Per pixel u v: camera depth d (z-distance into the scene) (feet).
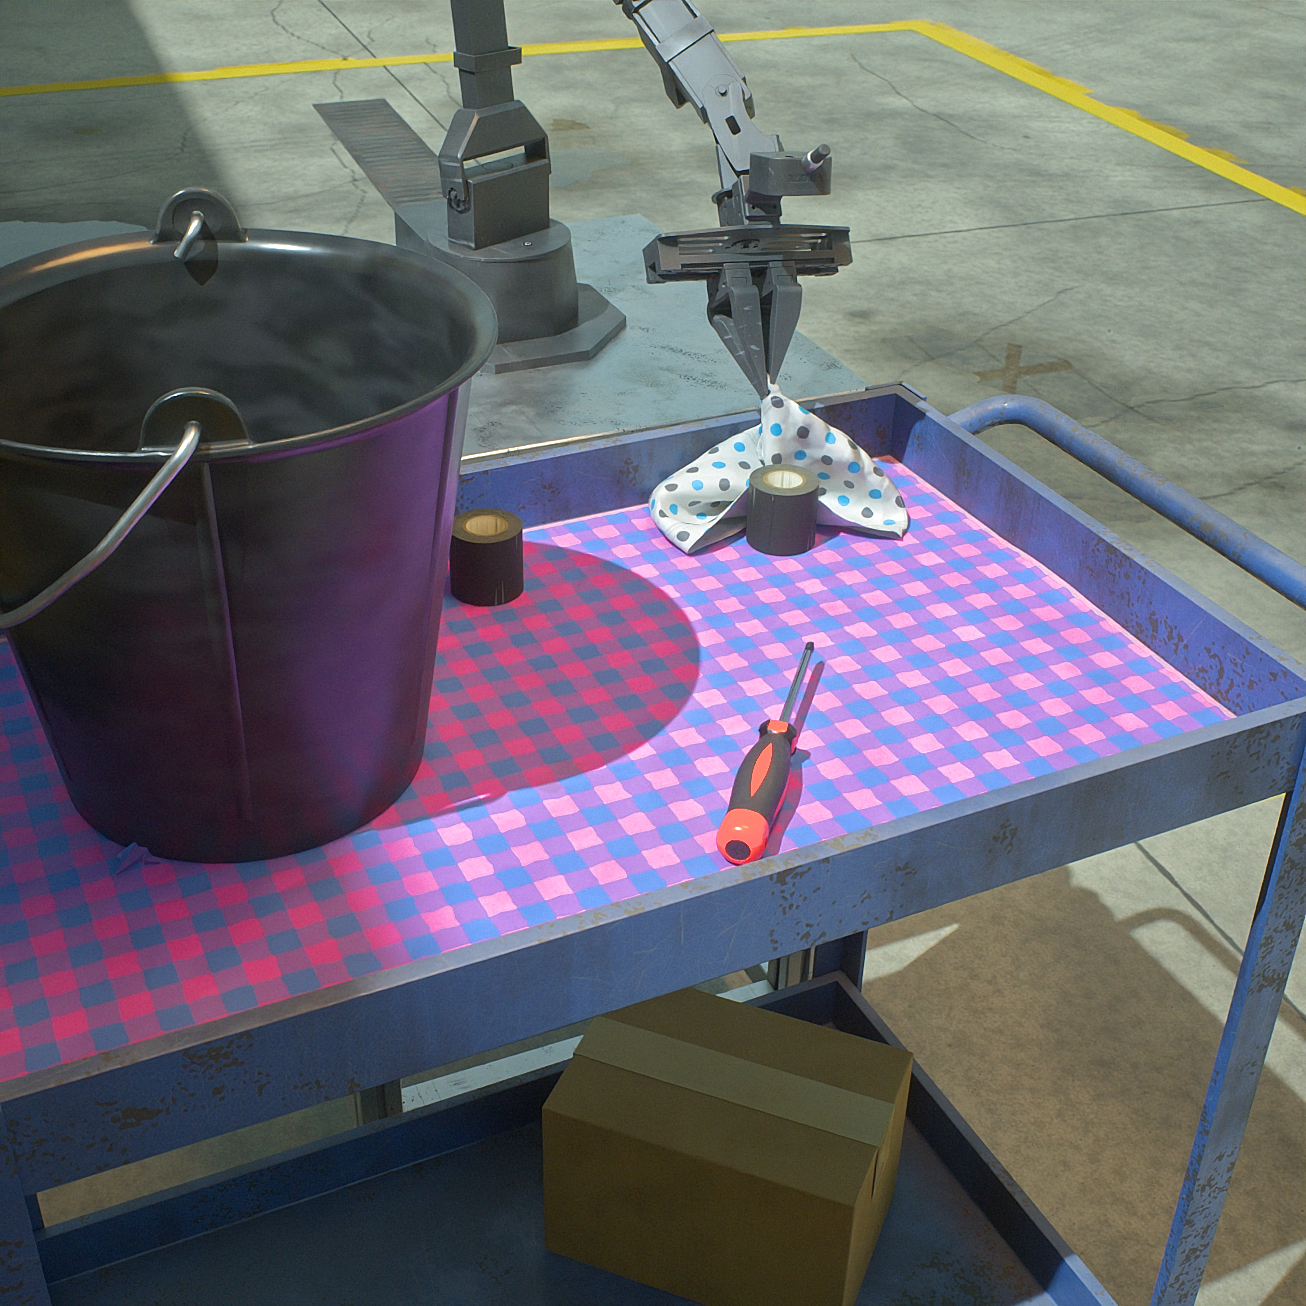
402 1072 2.707
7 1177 2.440
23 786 3.296
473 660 3.705
